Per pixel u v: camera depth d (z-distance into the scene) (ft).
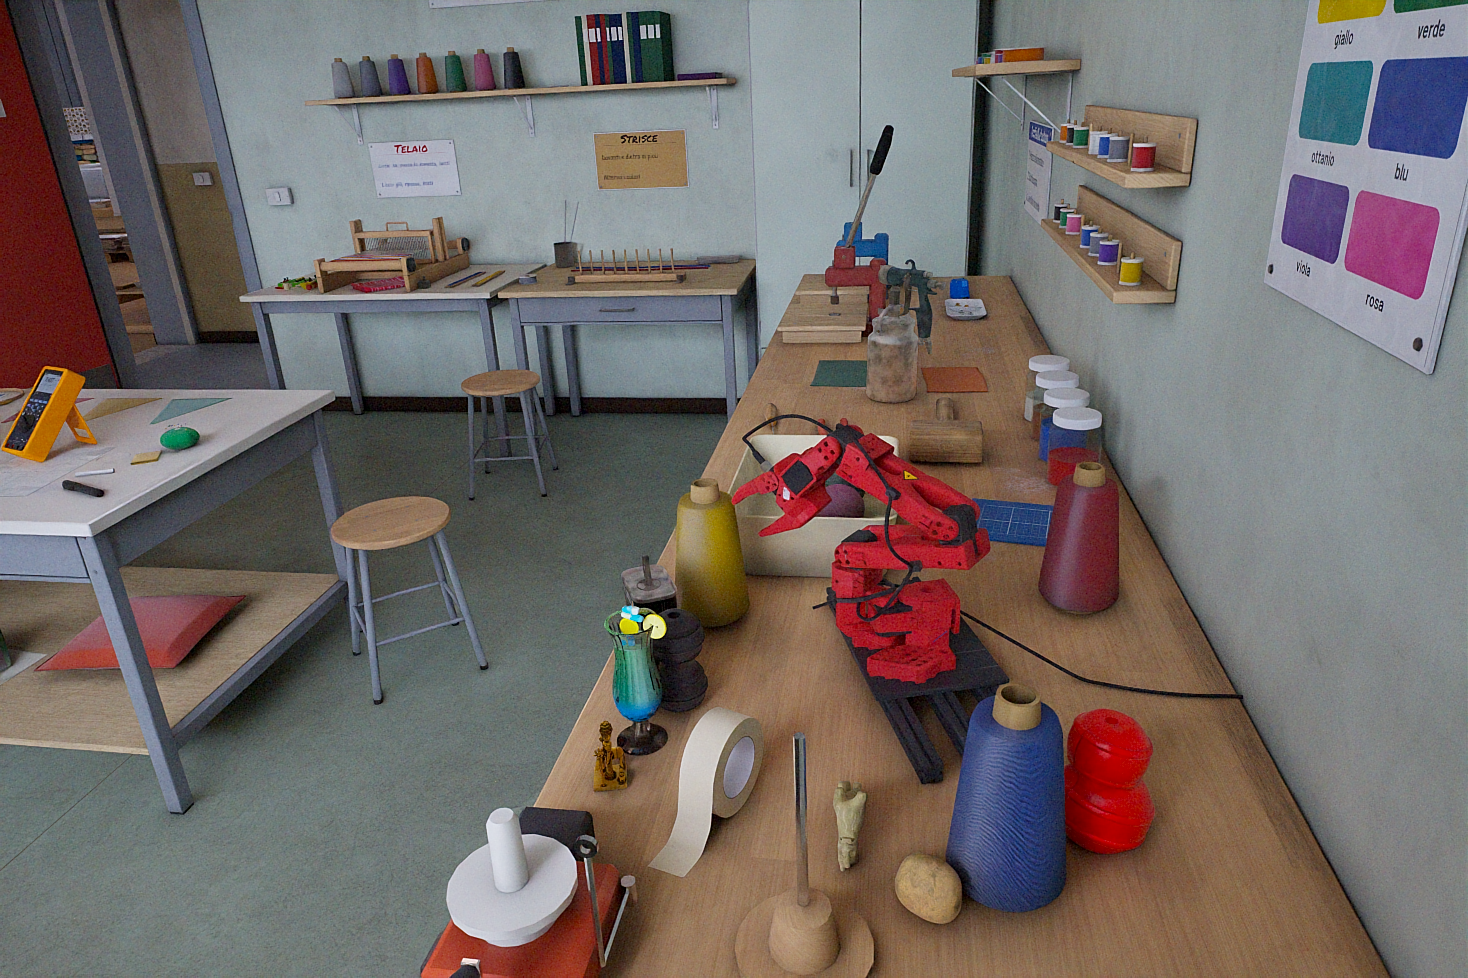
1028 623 3.588
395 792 7.353
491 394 12.140
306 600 9.051
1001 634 3.298
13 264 15.320
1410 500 2.119
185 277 21.726
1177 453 3.877
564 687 8.553
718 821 2.695
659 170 14.271
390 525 8.381
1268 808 2.640
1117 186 5.040
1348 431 2.415
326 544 11.611
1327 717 2.501
